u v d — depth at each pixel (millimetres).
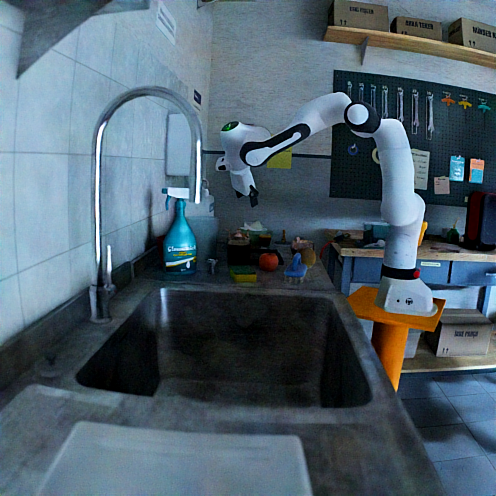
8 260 573
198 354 1154
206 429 508
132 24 1025
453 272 1977
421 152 2441
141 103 1188
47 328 677
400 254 1274
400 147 1236
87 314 861
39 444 421
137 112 1161
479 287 2611
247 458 409
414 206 1212
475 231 1975
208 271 1275
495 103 2345
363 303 1367
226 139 1452
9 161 556
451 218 2534
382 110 2406
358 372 716
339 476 415
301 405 1051
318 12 2323
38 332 643
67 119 736
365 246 1839
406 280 1278
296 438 452
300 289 1176
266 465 399
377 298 1350
